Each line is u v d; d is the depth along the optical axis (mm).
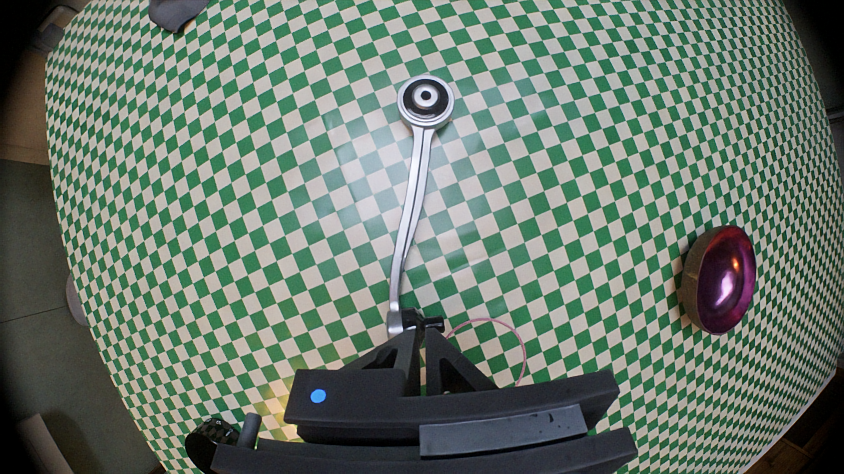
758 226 303
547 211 293
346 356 298
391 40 277
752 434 335
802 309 319
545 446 57
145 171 278
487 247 294
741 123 292
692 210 298
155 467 873
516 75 283
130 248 283
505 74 283
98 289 285
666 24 280
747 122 292
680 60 284
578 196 293
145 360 294
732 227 255
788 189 302
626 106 287
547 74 283
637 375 310
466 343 300
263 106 278
